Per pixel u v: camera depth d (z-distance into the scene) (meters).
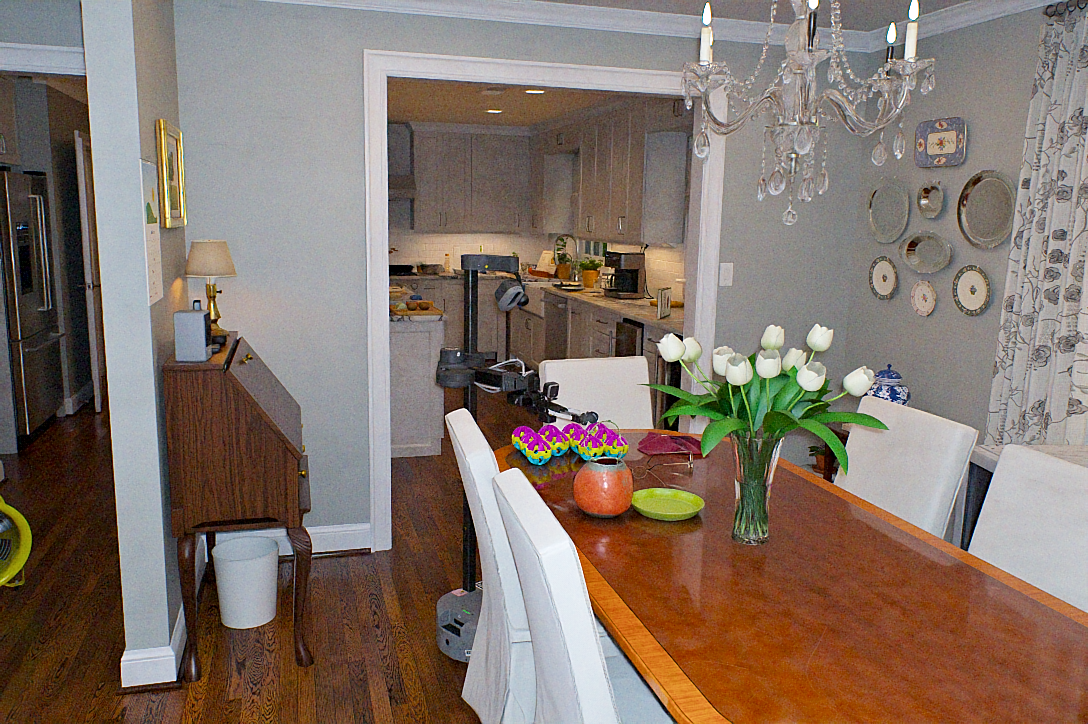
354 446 3.862
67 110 6.518
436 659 3.009
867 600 1.816
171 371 2.696
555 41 3.800
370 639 3.140
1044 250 3.112
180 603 3.071
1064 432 3.096
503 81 3.756
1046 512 2.105
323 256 3.682
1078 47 3.006
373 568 3.764
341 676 2.887
